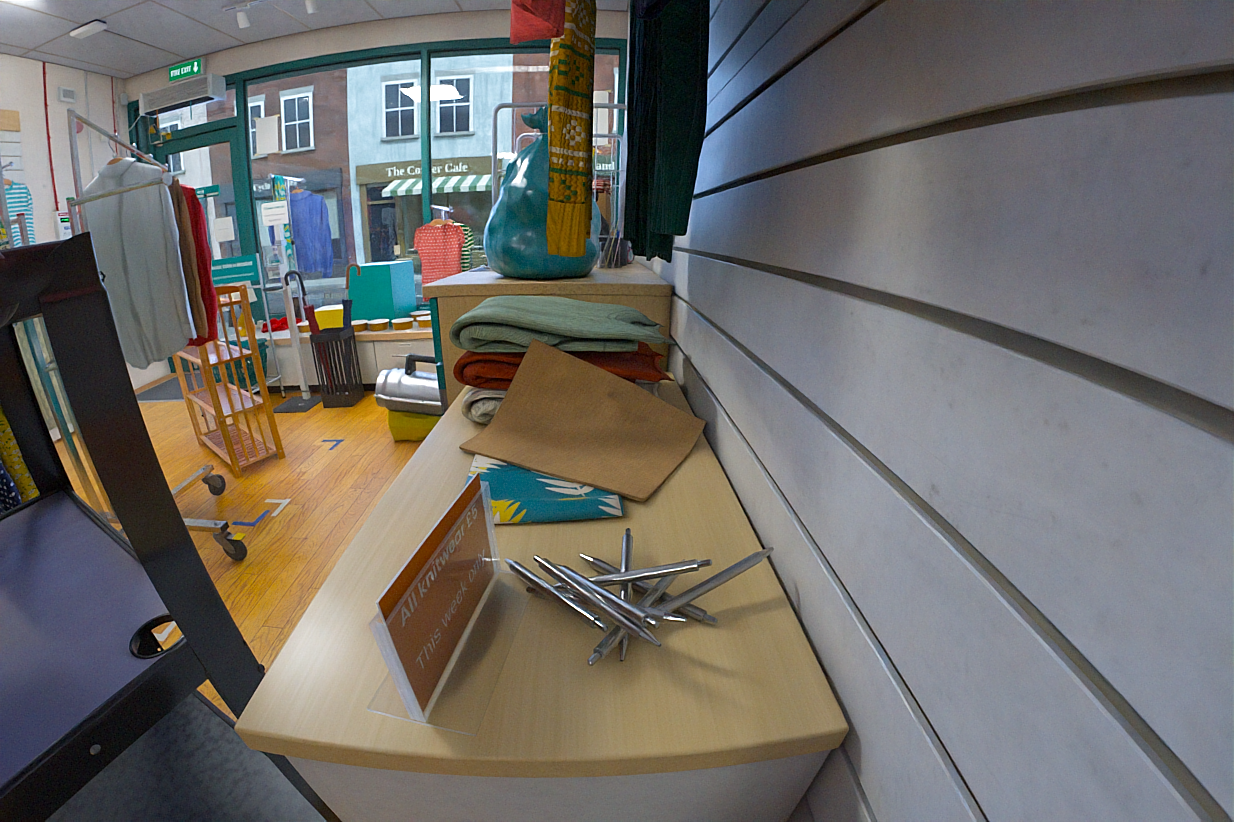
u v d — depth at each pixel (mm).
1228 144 70
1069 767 118
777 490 447
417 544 429
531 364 645
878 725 247
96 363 243
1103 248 118
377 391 2152
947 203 196
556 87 348
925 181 210
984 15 145
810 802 319
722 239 613
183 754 573
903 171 227
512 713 273
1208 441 87
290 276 3012
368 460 2083
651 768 258
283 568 1340
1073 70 113
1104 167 112
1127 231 108
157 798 486
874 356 274
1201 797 74
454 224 2789
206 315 1402
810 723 270
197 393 2034
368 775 258
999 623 167
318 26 2432
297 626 315
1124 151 103
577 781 269
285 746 232
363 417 2566
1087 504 130
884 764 234
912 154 217
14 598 318
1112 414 121
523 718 270
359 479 1916
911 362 237
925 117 201
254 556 1371
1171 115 84
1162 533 101
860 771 258
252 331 1779
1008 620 162
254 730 227
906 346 241
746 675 309
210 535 1436
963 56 165
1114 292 117
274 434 1980
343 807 285
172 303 1229
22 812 158
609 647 309
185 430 2277
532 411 669
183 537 329
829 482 335
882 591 260
